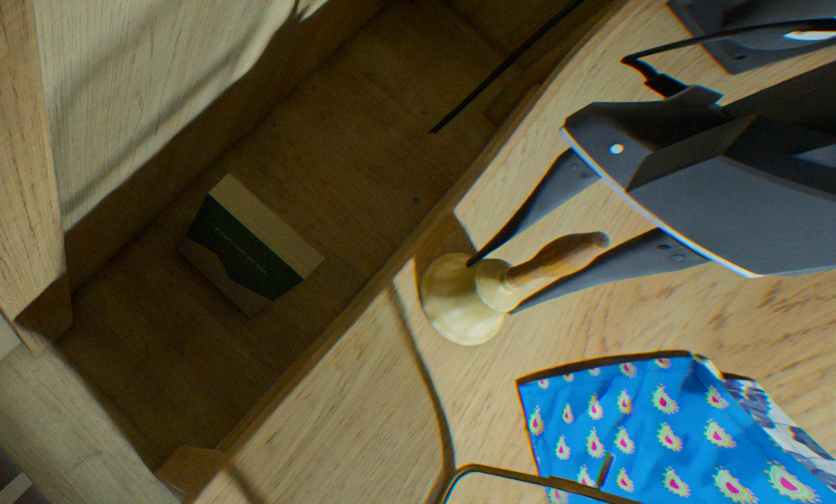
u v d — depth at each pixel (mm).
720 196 285
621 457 458
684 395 476
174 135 666
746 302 508
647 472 457
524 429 465
